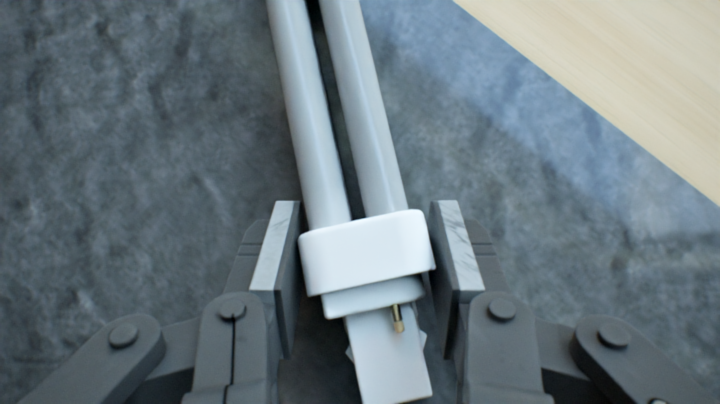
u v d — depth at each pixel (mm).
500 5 154
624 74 149
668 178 142
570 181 143
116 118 152
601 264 140
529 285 140
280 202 122
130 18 156
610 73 149
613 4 152
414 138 147
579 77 149
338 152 136
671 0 151
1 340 145
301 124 120
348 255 107
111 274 146
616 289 138
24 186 151
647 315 137
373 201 116
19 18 158
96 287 146
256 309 88
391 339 114
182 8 156
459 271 98
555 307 139
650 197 141
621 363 76
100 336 82
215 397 66
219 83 152
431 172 145
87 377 75
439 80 149
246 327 84
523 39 152
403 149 147
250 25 154
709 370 135
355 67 121
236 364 77
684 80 148
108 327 84
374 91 121
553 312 139
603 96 148
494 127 146
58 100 154
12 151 152
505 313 84
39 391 73
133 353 79
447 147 146
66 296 146
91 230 148
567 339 87
